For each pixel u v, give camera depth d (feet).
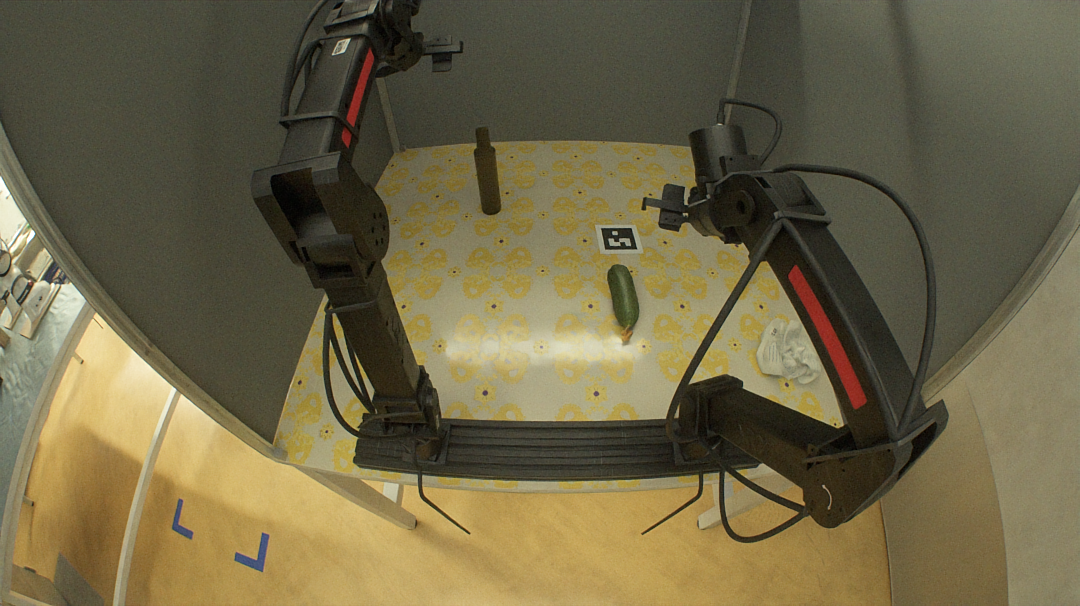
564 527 3.973
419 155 3.899
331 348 2.462
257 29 1.546
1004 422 1.707
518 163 3.670
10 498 1.072
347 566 3.666
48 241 0.582
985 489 1.763
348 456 2.009
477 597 3.509
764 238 0.887
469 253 2.930
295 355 2.364
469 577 3.650
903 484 3.124
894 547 2.943
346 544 3.831
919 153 1.185
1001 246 0.753
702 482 1.705
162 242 1.220
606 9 2.793
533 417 2.137
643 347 2.374
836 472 0.728
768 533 1.005
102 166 0.813
